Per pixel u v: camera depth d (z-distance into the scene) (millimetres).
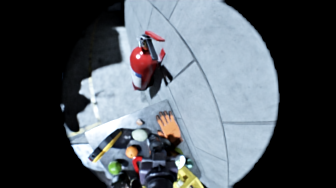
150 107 349
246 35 59
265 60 51
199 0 77
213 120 199
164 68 347
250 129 99
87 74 737
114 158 203
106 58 945
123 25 1231
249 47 66
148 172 94
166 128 339
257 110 83
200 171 411
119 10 1160
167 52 276
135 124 295
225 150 174
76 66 621
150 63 262
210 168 275
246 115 107
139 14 349
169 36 223
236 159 134
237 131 131
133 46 877
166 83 386
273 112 54
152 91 701
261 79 67
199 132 280
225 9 58
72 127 469
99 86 830
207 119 220
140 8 299
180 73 261
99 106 782
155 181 73
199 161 367
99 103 790
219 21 82
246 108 105
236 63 99
